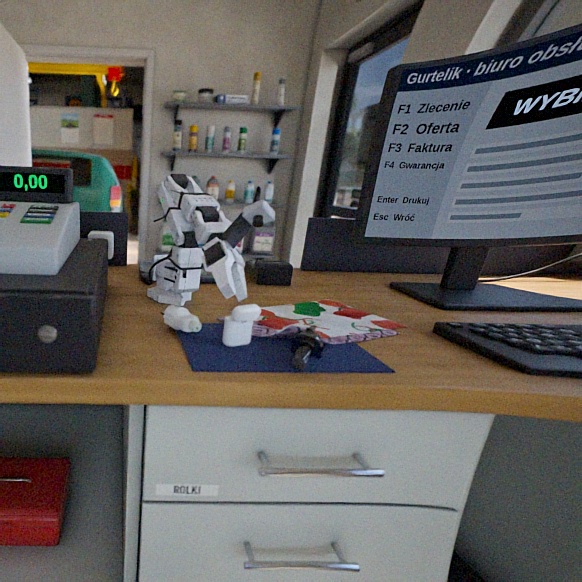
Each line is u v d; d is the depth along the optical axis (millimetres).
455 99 776
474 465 584
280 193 3640
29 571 728
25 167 732
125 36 3228
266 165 3562
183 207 718
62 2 3148
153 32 3223
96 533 811
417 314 789
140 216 3709
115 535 808
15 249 539
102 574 728
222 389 504
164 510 578
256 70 3324
